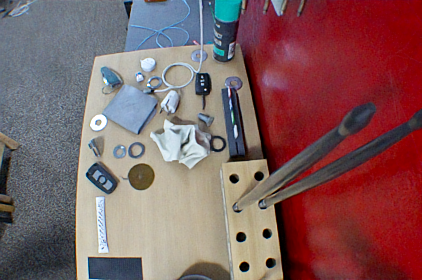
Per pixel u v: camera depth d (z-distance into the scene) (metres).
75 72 1.621
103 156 0.495
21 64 1.672
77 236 0.428
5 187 1.271
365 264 0.182
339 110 0.227
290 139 0.374
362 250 0.190
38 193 1.272
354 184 0.208
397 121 0.146
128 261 0.415
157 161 0.494
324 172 0.174
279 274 0.348
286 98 0.374
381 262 0.160
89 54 1.688
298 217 0.354
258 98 0.544
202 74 0.561
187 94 0.556
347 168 0.146
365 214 0.189
